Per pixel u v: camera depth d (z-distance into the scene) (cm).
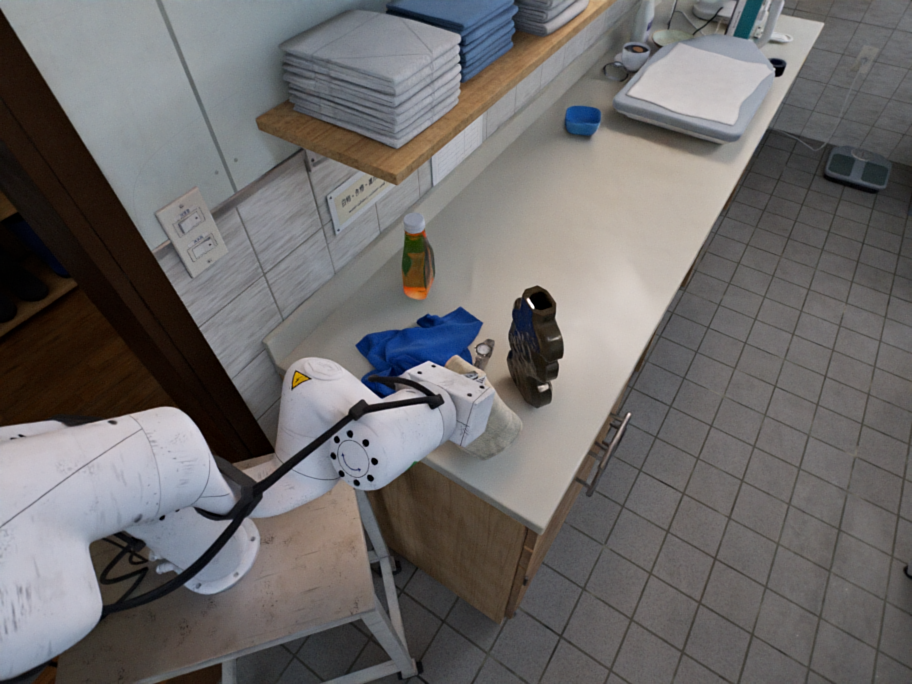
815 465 181.3
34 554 32.6
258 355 100.8
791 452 184.4
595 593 157.4
